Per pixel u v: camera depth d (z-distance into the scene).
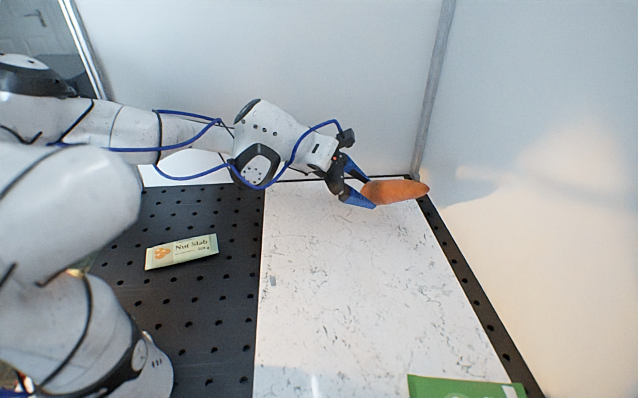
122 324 0.390
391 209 0.819
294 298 0.613
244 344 0.542
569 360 0.423
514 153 0.515
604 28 0.353
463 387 0.450
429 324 0.565
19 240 0.257
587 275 0.392
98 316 0.347
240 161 0.630
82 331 0.330
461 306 0.593
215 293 0.624
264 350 0.532
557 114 0.426
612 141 0.352
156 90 0.752
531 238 0.486
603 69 0.358
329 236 0.745
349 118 0.831
